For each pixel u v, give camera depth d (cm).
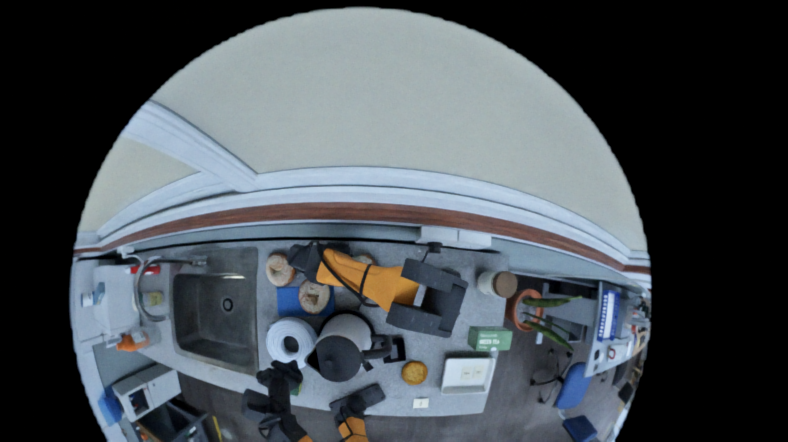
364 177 28.6
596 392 150.9
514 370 159.1
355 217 38.8
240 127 15.6
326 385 75.5
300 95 12.4
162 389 157.2
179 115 9.6
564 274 101.8
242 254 73.2
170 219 37.5
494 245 59.2
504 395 161.8
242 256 73.3
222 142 17.5
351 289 34.6
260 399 43.8
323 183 31.2
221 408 185.2
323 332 57.4
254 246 72.8
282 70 8.8
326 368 51.4
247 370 77.4
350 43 6.6
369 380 74.1
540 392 158.6
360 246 70.2
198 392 186.5
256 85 9.9
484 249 69.4
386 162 25.3
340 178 29.2
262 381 53.5
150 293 70.2
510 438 165.2
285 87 11.0
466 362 70.6
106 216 28.8
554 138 10.6
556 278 141.1
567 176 15.6
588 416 154.3
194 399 188.6
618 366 106.2
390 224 50.0
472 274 68.2
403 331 71.7
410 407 74.0
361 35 5.7
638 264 20.1
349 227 56.2
